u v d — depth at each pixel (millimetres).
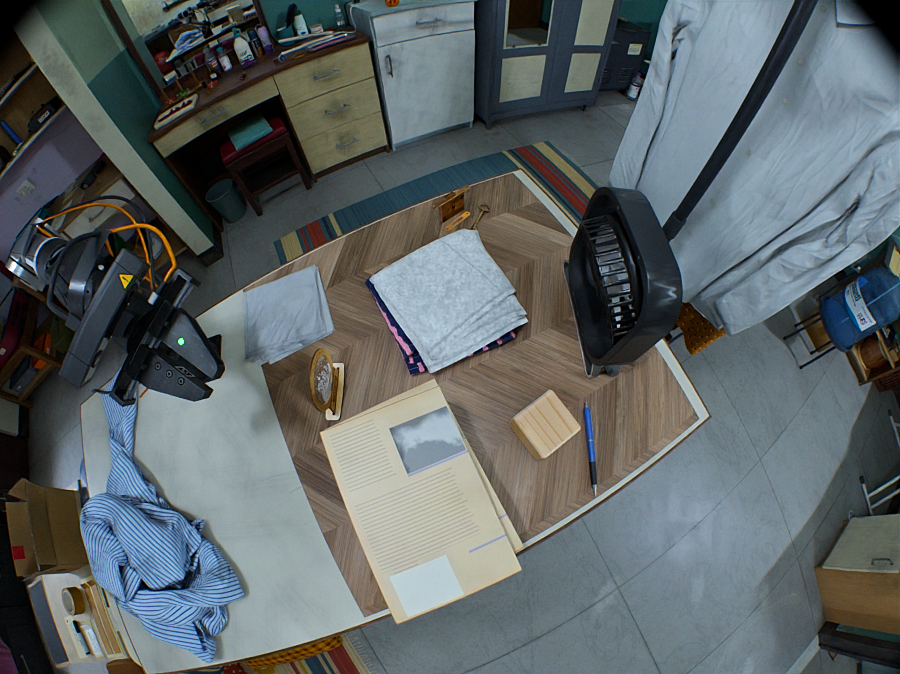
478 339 500
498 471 471
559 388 506
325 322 549
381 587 297
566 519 446
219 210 1518
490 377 515
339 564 435
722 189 429
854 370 1205
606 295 362
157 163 1005
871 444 1048
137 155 845
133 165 865
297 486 473
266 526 454
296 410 510
